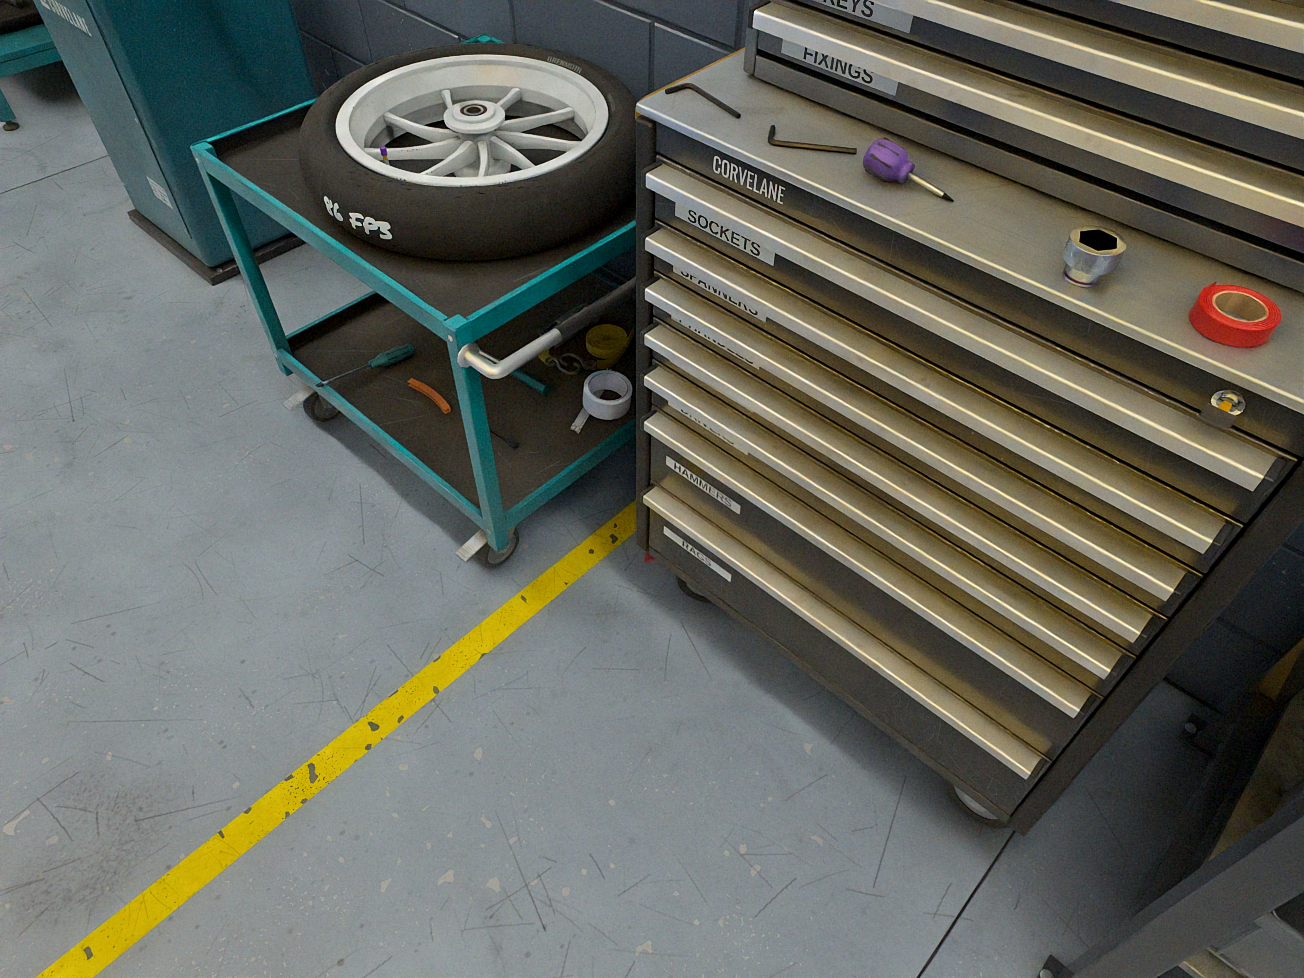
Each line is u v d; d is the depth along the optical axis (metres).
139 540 1.850
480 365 1.304
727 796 1.507
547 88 1.676
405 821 1.474
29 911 1.383
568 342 2.019
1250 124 0.745
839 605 1.302
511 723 1.589
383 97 1.623
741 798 1.505
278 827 1.467
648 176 1.037
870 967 1.340
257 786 1.511
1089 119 0.816
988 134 0.899
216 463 1.993
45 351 2.232
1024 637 1.071
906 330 0.938
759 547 1.364
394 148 1.548
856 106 0.986
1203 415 0.738
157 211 2.418
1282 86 0.717
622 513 1.910
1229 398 0.742
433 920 1.376
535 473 1.755
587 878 1.418
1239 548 0.811
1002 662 1.077
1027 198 0.896
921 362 0.948
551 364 1.957
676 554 1.561
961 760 1.305
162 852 1.440
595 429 1.837
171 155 2.176
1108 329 0.787
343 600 1.757
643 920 1.378
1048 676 1.063
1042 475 0.921
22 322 2.304
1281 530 0.775
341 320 2.054
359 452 2.020
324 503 1.920
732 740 1.573
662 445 1.395
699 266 1.063
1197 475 0.804
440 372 1.947
